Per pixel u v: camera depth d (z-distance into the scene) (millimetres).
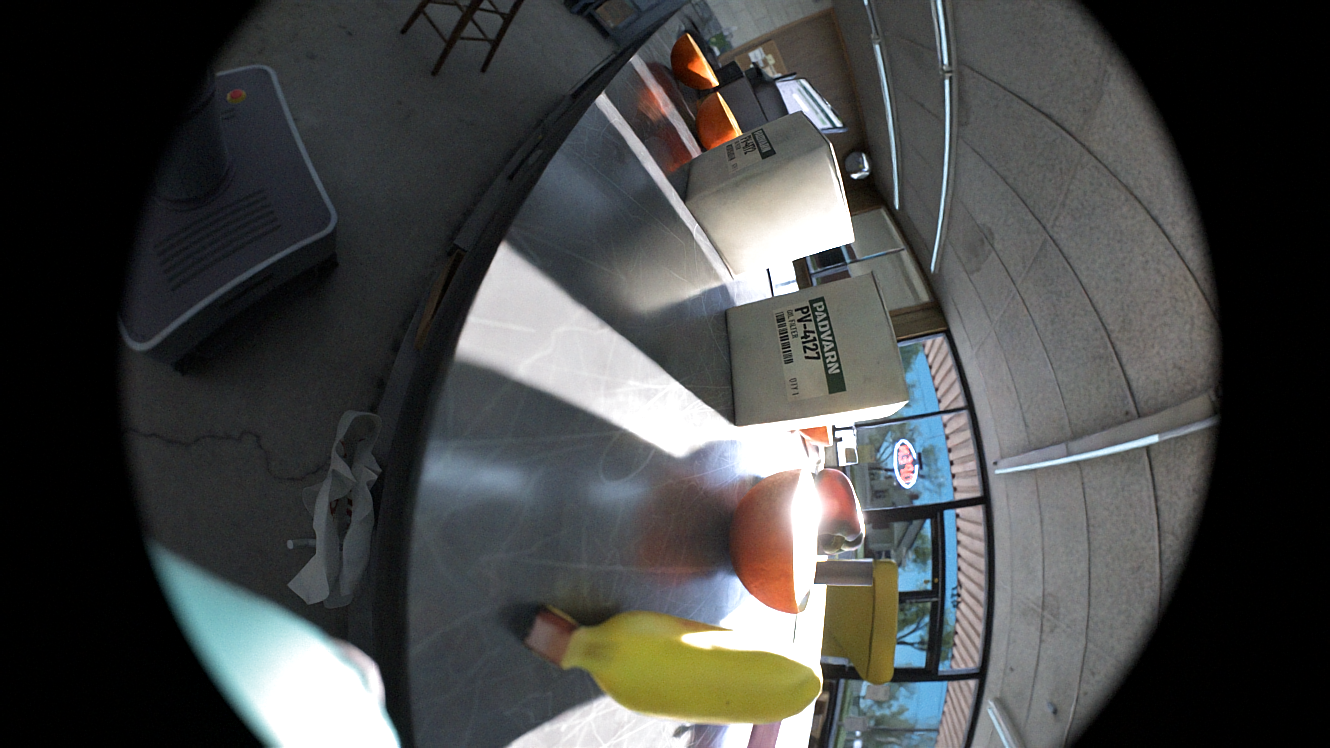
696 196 180
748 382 182
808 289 173
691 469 128
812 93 953
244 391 302
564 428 78
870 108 2589
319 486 178
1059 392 945
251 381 322
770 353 178
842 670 2042
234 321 252
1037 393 1187
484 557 50
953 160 1475
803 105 941
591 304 96
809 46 2259
